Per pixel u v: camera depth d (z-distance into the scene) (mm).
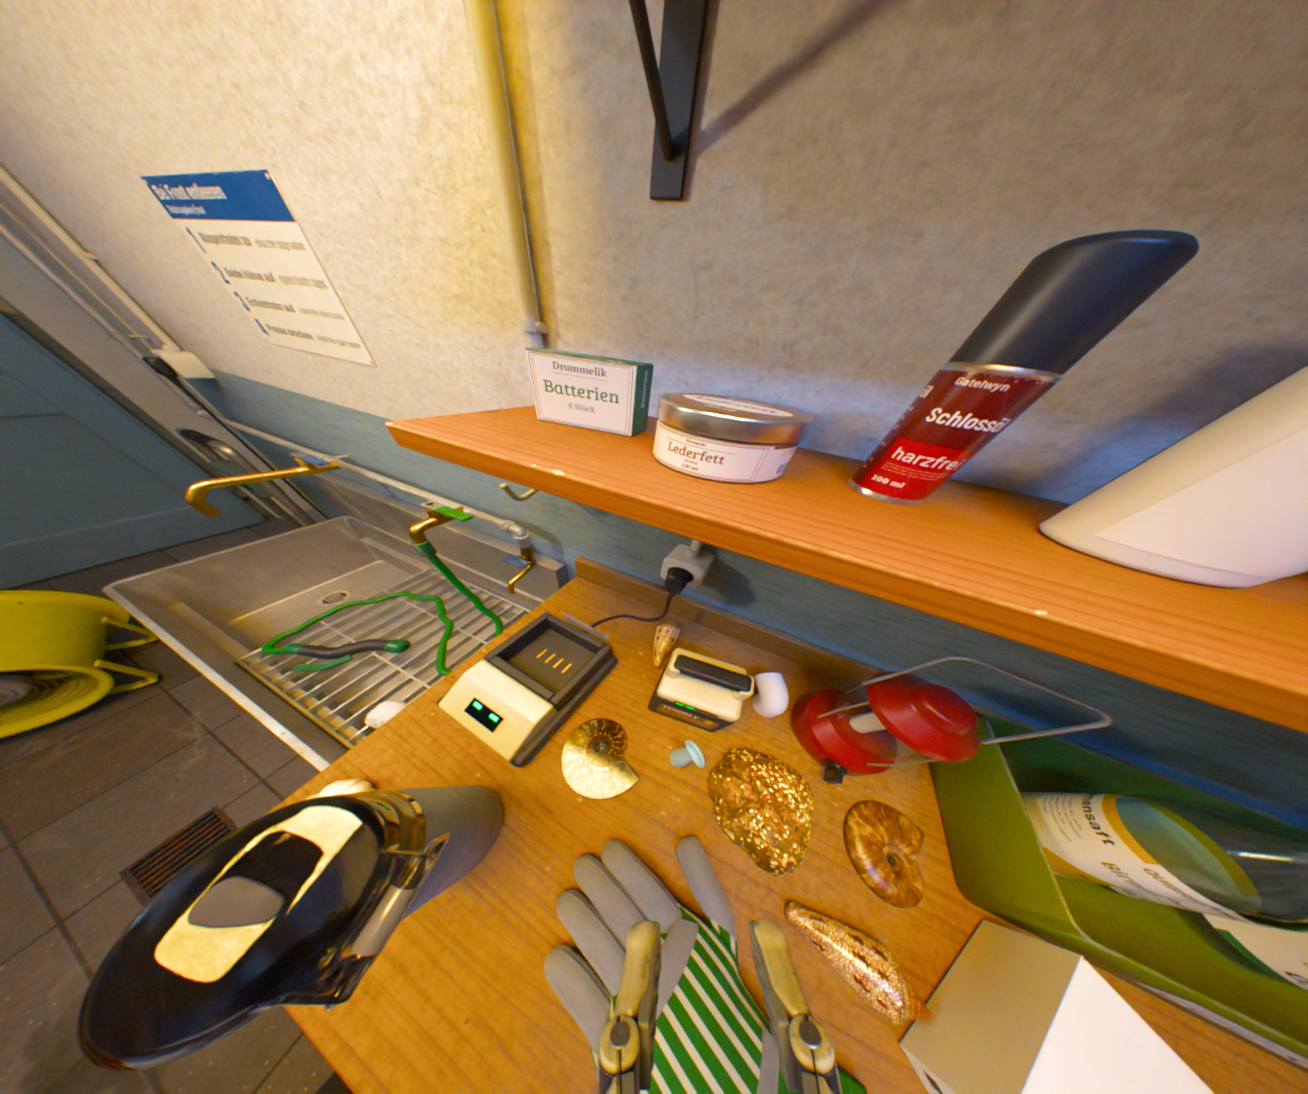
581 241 231
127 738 856
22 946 580
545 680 393
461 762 330
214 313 516
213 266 429
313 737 486
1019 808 279
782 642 464
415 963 225
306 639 665
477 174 228
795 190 172
